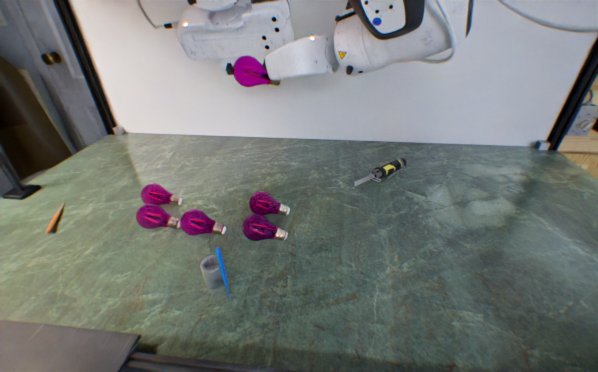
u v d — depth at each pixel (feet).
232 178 2.828
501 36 2.795
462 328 1.527
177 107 3.566
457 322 1.555
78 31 3.165
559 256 1.941
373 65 1.409
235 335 1.508
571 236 2.100
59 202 2.520
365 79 3.148
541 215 2.304
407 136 3.453
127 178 2.848
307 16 2.878
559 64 2.872
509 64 2.920
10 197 2.552
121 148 3.427
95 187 2.717
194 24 1.532
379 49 1.329
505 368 1.361
